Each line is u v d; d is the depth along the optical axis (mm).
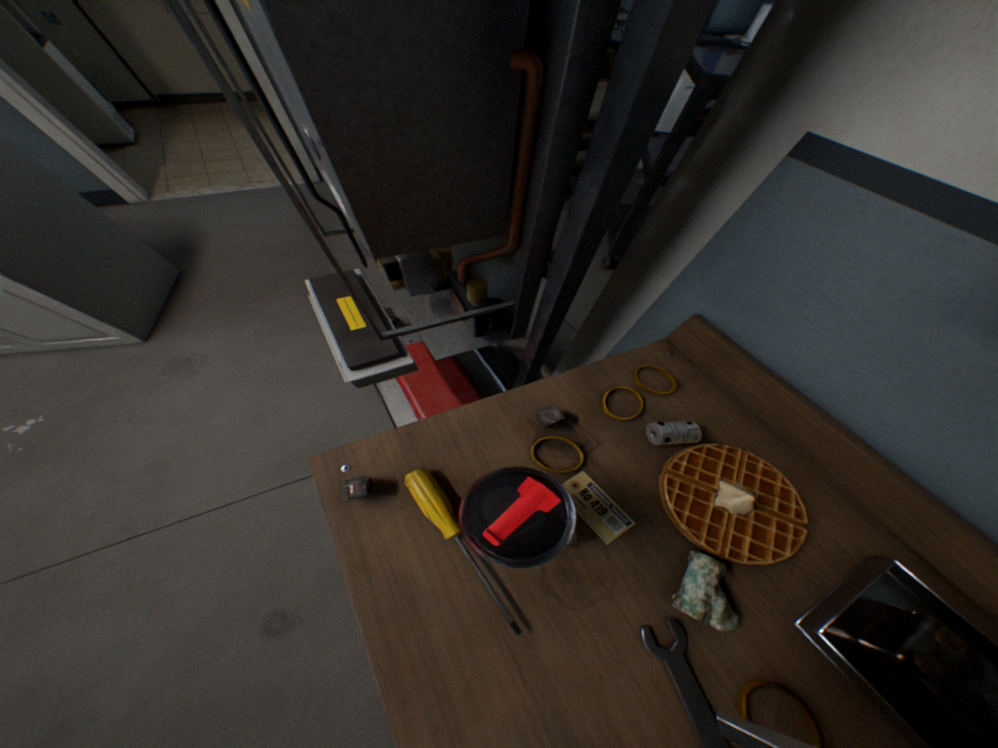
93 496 1090
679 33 225
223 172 2376
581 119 300
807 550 387
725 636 334
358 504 384
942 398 319
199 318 1565
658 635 331
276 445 1231
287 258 1863
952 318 288
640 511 401
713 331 489
